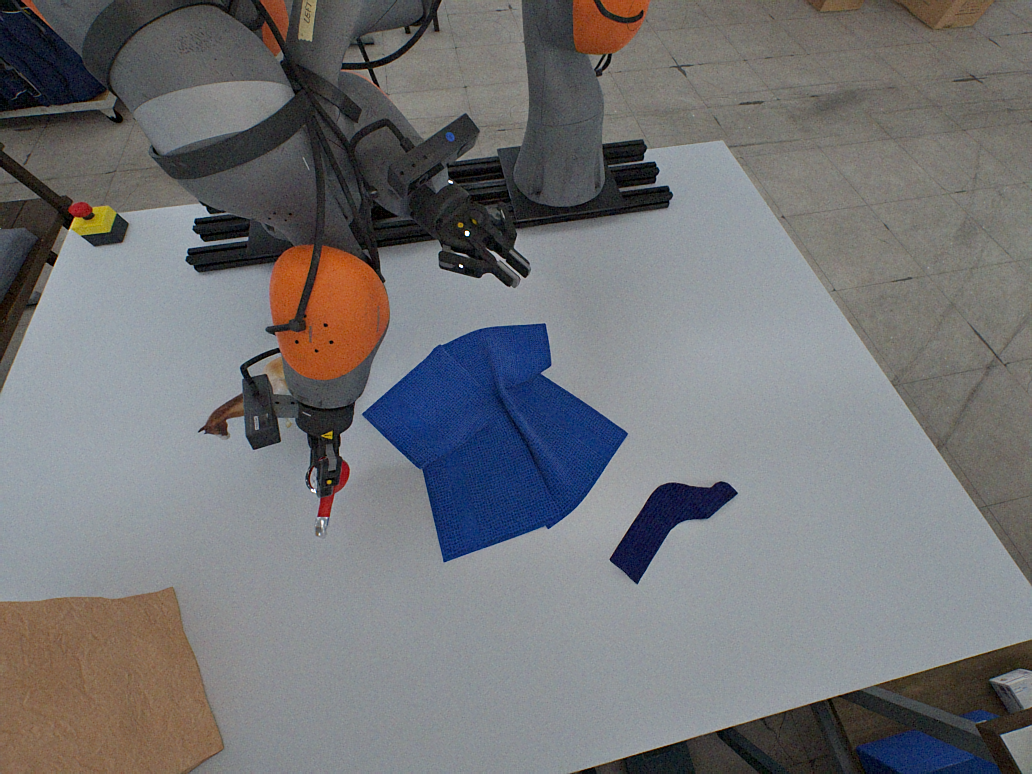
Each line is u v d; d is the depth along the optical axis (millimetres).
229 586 606
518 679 560
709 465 703
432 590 608
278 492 670
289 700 546
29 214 1472
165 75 289
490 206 991
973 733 670
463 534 643
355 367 462
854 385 780
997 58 2974
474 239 481
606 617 596
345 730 532
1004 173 2368
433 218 474
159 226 942
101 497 662
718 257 926
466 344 805
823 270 2001
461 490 674
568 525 654
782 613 602
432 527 649
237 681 554
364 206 468
